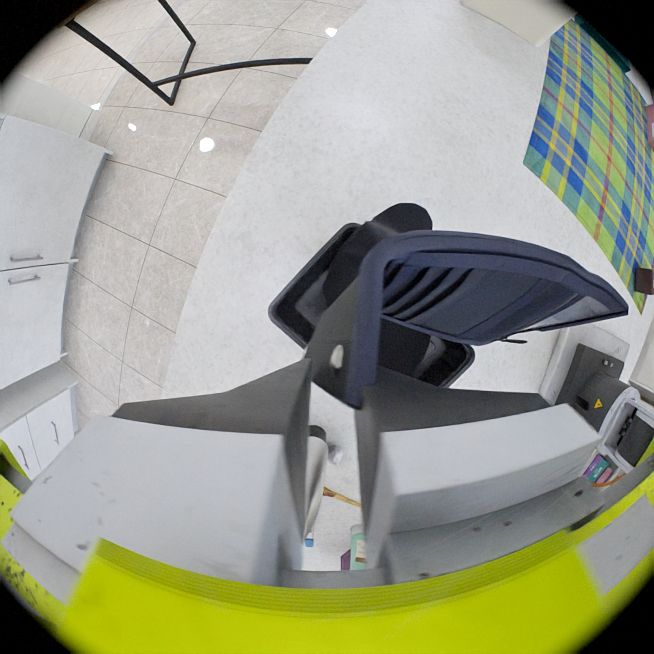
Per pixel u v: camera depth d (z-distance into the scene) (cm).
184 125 82.4
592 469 110.0
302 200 23.1
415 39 17.0
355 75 19.2
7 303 57.3
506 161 20.8
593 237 21.7
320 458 23.2
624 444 14.4
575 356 24.0
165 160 86.6
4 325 57.9
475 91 18.6
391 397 5.2
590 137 17.6
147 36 62.0
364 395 5.6
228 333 26.6
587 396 22.3
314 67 19.0
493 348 26.1
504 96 18.3
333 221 23.6
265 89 78.5
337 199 23.0
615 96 13.1
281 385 6.3
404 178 22.2
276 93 79.1
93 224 93.4
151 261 98.1
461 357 24.0
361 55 18.3
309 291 25.2
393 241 6.4
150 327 105.6
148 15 54.6
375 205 23.0
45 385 94.2
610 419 17.6
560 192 20.8
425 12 15.0
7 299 56.8
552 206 21.5
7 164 31.5
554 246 22.7
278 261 24.6
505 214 22.4
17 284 60.7
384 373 7.2
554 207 21.5
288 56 73.2
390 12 15.6
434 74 18.5
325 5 61.7
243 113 81.7
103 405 119.0
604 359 22.5
